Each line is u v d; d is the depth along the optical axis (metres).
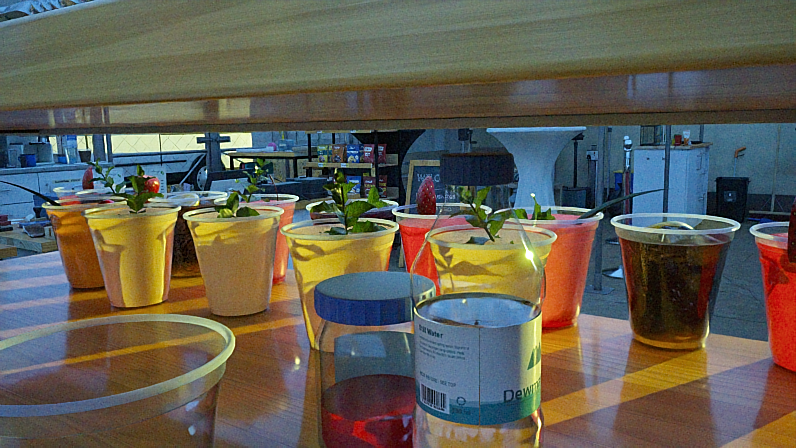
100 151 5.002
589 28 0.069
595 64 0.069
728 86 0.097
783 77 0.078
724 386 0.424
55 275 0.794
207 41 0.103
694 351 0.490
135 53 0.114
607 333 0.535
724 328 3.435
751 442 0.350
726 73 0.070
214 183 2.775
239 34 0.099
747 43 0.061
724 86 0.096
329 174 5.658
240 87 0.101
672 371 0.451
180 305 0.647
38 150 4.388
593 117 0.363
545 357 0.483
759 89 0.108
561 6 0.070
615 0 0.067
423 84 0.082
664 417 0.382
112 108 0.138
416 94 0.103
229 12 0.099
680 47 0.064
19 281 0.766
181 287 0.721
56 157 4.505
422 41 0.081
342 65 0.088
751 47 0.060
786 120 0.310
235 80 0.101
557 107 0.203
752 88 0.104
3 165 4.043
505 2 0.074
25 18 0.135
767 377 0.438
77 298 0.682
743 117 0.321
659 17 0.065
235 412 0.399
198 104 0.125
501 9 0.074
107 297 0.684
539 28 0.072
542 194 4.607
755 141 7.154
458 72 0.078
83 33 0.123
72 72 0.127
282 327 0.569
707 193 7.495
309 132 5.386
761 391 0.415
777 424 0.370
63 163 4.346
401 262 5.066
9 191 3.861
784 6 0.058
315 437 0.365
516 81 0.076
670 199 5.981
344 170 6.242
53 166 4.061
